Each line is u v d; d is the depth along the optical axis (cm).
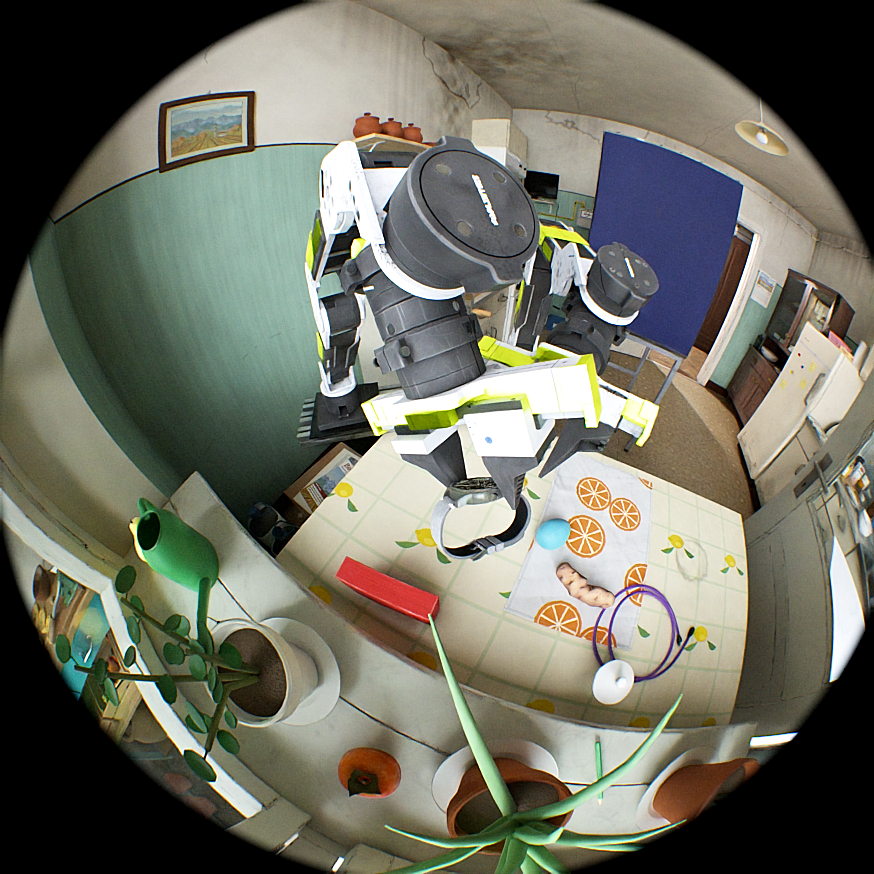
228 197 46.1
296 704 15.0
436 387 15.4
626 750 14.0
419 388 15.8
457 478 22.0
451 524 53.5
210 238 49.7
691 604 36.9
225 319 69.5
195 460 74.7
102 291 24.4
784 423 103.2
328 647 25.6
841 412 51.9
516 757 16.3
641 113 75.6
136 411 48.0
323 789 10.8
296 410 118.4
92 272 18.5
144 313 41.0
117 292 29.5
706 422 194.0
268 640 19.6
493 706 22.4
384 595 32.5
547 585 44.4
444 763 15.7
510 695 30.5
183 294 51.0
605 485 60.0
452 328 14.1
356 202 9.2
